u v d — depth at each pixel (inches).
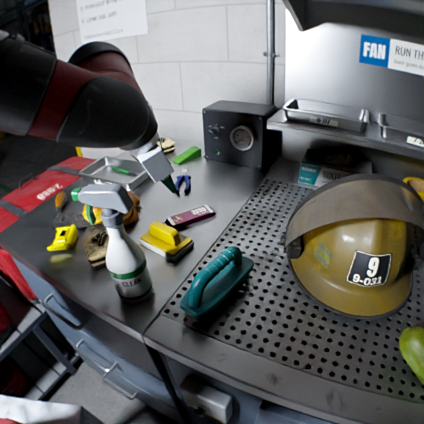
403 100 27.34
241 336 18.07
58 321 34.38
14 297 41.66
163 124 47.98
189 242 24.97
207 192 32.79
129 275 18.64
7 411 16.81
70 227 27.30
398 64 25.49
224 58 36.77
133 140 12.49
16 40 7.20
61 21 45.10
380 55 25.99
